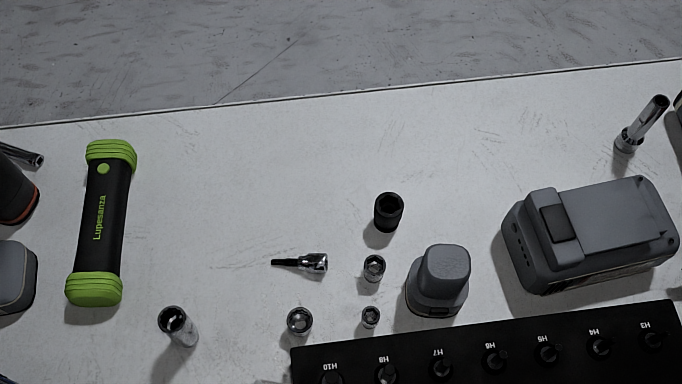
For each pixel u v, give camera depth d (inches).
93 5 79.54
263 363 21.04
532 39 77.93
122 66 75.46
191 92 73.93
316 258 21.90
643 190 21.13
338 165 24.36
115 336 21.38
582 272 20.51
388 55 76.61
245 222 23.27
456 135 25.01
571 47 77.45
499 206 23.67
